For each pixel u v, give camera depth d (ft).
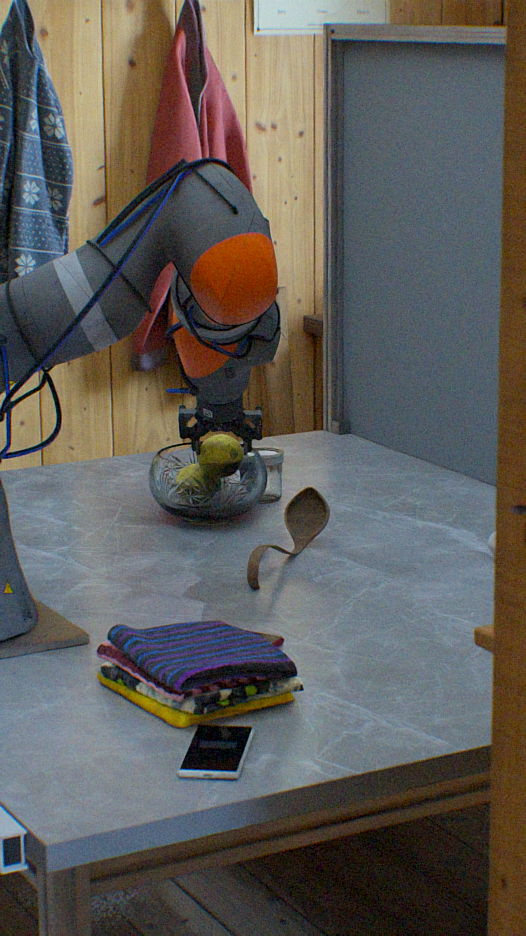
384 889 11.788
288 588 9.635
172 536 10.580
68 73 13.931
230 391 10.095
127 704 8.074
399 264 12.247
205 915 11.473
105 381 14.555
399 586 9.654
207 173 8.619
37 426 14.365
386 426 12.613
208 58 14.224
